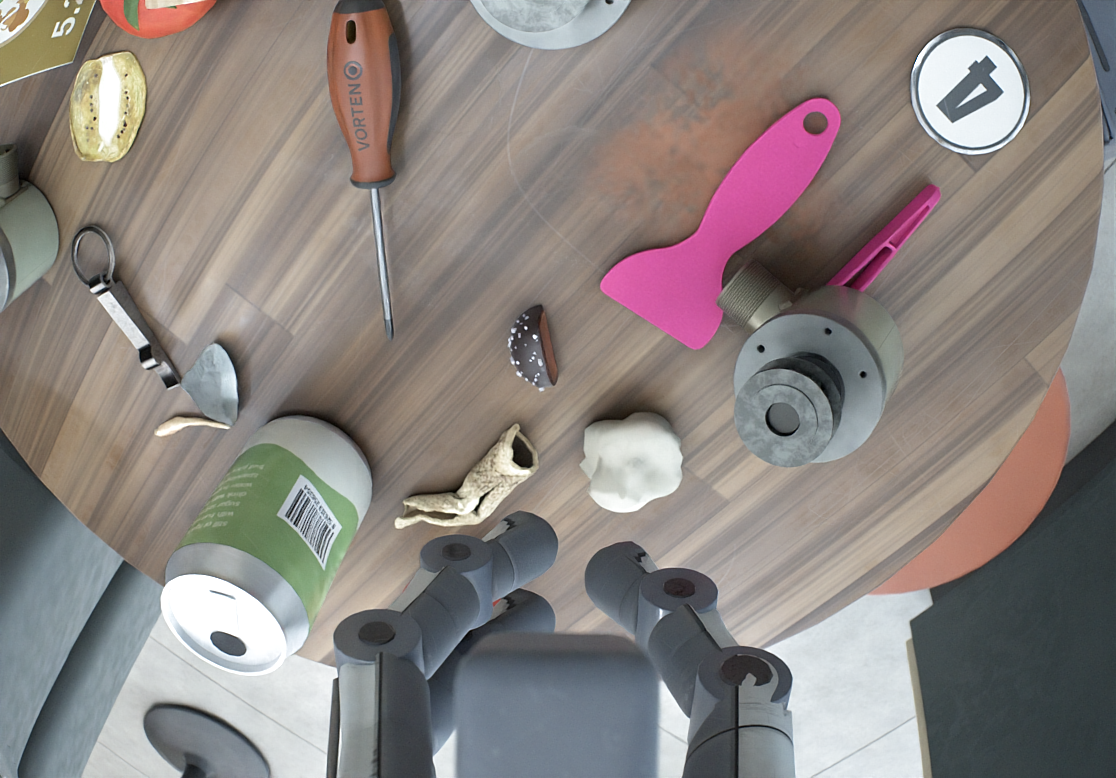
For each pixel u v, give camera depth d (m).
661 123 0.346
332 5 0.338
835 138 0.339
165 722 1.828
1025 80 0.311
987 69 0.312
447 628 0.190
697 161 0.352
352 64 0.323
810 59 0.325
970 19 0.305
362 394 0.428
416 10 0.335
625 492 0.398
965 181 0.338
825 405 0.297
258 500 0.376
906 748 1.585
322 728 1.770
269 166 0.376
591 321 0.393
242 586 0.344
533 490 0.443
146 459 0.470
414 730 0.157
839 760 1.619
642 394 0.408
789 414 0.306
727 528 0.439
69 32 0.341
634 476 0.396
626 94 0.342
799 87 0.331
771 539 0.439
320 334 0.415
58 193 0.395
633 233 0.371
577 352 0.402
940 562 0.794
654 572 0.222
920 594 1.388
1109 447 1.160
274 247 0.396
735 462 0.419
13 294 0.379
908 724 1.548
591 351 0.401
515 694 0.077
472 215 0.376
